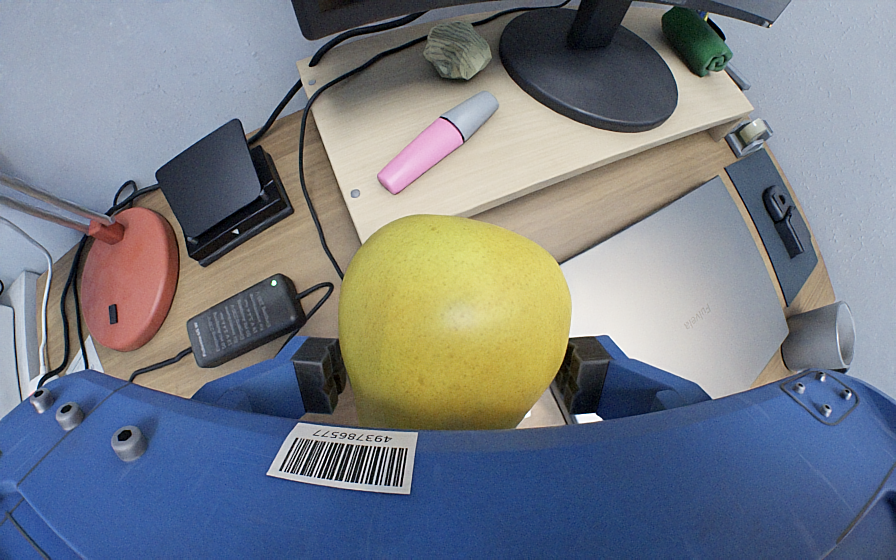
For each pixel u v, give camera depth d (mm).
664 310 251
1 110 107
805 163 303
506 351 64
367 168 215
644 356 240
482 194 212
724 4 144
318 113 228
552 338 70
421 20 321
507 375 65
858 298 241
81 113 192
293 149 317
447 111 213
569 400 82
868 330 218
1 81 89
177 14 182
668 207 279
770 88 312
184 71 240
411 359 64
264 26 246
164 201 301
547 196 307
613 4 192
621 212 306
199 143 240
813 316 221
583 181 314
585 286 255
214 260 280
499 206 303
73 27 118
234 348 237
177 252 281
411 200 209
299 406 84
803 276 291
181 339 262
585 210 305
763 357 237
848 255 255
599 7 194
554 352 71
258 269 283
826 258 306
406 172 203
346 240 291
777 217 300
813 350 209
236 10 214
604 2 189
